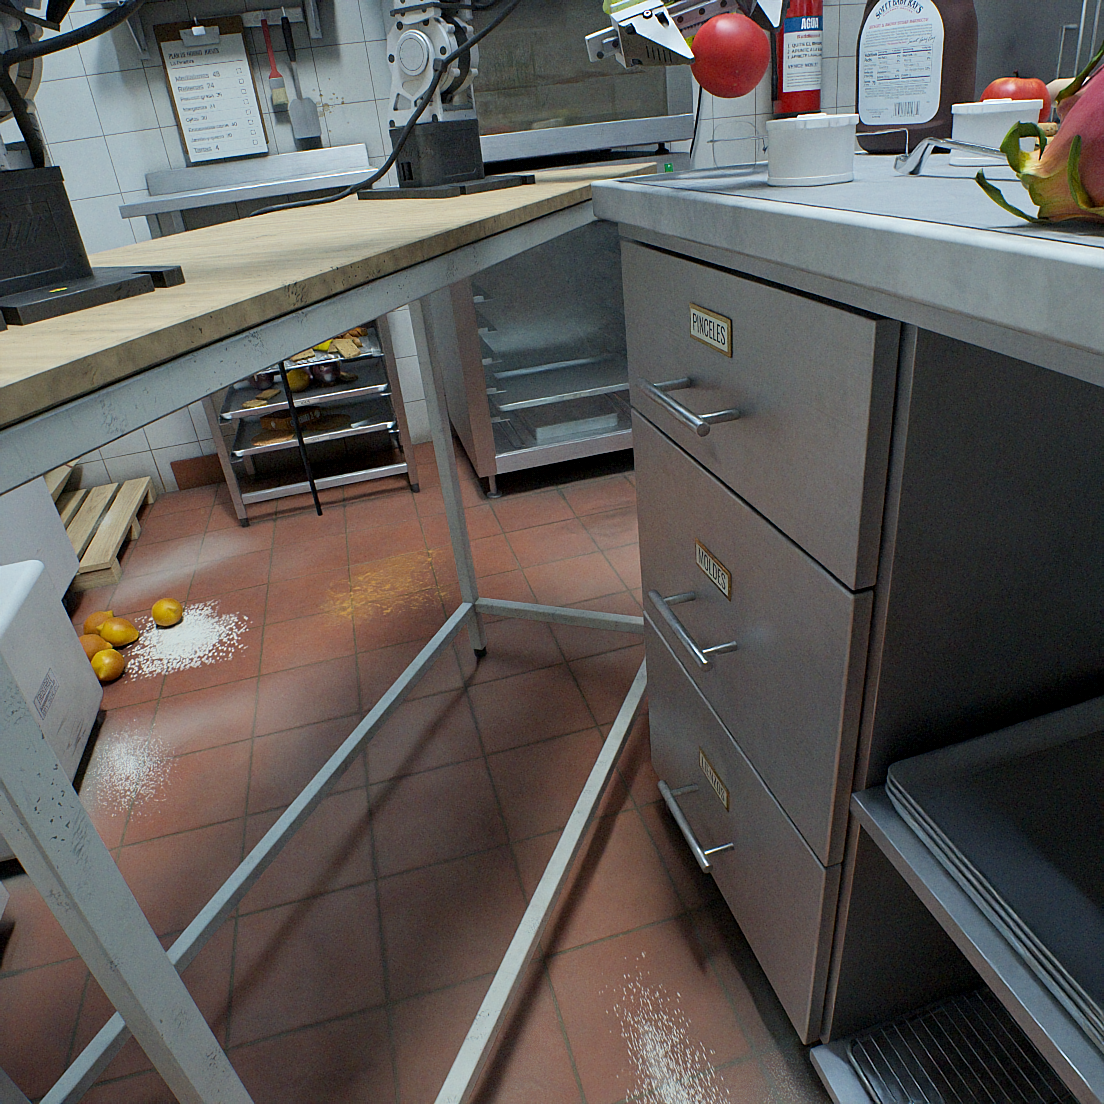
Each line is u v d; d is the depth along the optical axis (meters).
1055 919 0.468
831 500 0.526
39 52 0.421
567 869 0.986
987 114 0.566
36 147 0.453
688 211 0.594
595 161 1.936
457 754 1.367
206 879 1.175
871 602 0.534
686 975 0.973
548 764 1.324
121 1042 0.836
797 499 0.571
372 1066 0.909
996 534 0.522
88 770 1.414
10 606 1.247
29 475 0.308
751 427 0.617
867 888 0.666
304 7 2.103
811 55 2.345
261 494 2.248
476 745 1.382
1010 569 0.541
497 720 1.434
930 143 0.533
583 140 1.841
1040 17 2.072
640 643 1.597
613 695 1.464
